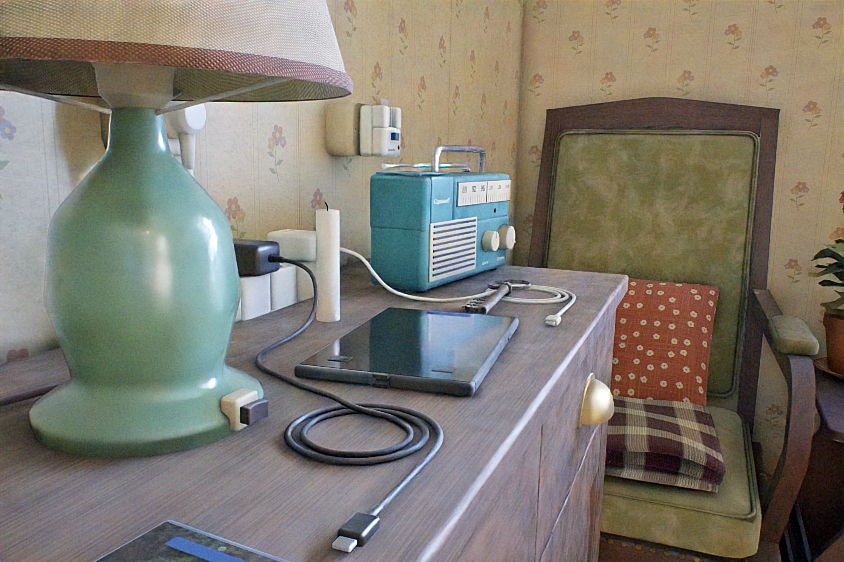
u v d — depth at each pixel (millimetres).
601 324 708
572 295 772
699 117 1612
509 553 461
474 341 549
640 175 1597
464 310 674
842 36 1528
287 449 367
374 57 1027
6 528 286
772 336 1229
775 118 1552
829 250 1288
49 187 540
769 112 1554
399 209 760
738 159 1531
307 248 713
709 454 1120
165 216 358
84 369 368
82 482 326
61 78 453
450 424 405
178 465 346
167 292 357
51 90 452
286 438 373
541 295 783
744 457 1295
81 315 352
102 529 287
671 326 1429
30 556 267
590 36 1717
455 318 624
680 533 1104
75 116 556
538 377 494
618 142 1626
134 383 367
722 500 1113
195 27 287
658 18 1655
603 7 1695
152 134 375
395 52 1092
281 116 820
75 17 270
